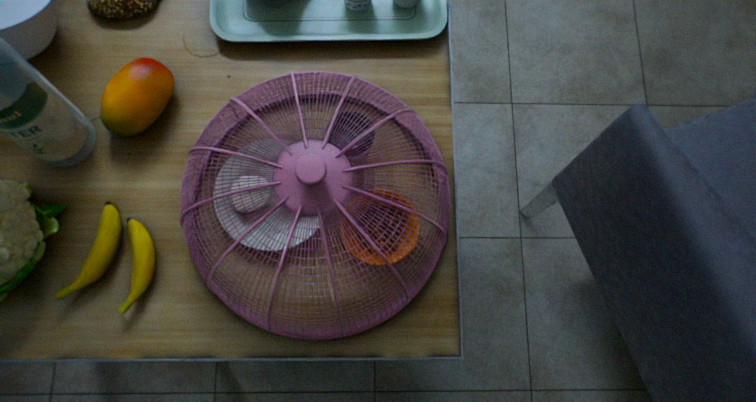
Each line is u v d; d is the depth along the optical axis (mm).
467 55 1829
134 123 882
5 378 1532
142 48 969
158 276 875
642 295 1168
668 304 1090
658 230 1042
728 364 981
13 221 800
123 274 874
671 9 1903
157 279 874
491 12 1872
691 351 1070
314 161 723
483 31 1853
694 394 1109
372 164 760
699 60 1860
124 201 902
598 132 1782
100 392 1533
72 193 902
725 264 943
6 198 803
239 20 985
